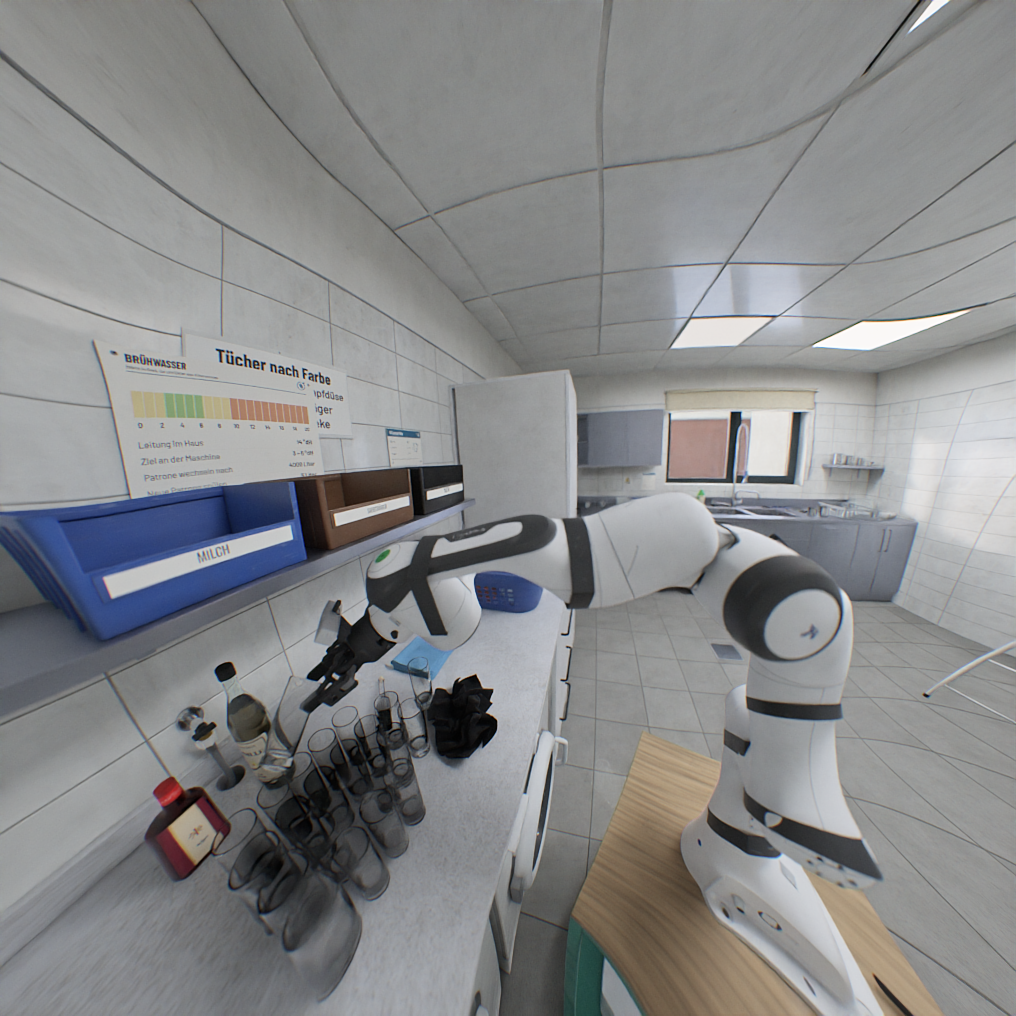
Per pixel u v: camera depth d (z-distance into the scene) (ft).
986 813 2.613
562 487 4.376
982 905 2.162
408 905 0.912
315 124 1.554
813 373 7.894
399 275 3.198
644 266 3.812
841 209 2.202
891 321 4.091
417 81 1.396
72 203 0.926
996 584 4.645
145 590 0.739
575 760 4.014
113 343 0.998
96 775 0.979
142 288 1.062
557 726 3.620
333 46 1.281
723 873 1.025
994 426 4.693
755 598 0.660
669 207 2.594
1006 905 2.188
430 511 2.613
